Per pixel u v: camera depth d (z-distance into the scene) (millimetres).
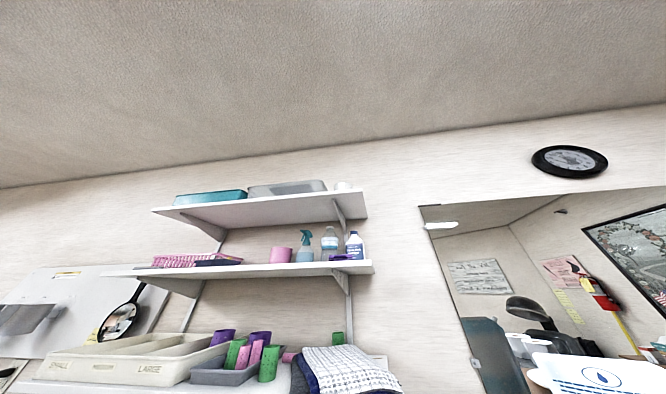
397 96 901
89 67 760
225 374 361
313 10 619
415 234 724
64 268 888
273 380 374
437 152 1000
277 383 362
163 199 1131
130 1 592
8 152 1195
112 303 732
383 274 650
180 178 1248
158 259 644
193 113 963
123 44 693
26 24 637
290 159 1180
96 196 1276
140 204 1137
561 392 288
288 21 643
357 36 685
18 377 631
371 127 1069
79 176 1449
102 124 1014
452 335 518
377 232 757
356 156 1091
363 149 1123
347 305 597
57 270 888
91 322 697
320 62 760
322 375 315
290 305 635
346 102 924
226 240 856
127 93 861
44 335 694
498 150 936
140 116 973
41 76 788
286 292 665
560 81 850
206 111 954
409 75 813
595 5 622
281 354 500
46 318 737
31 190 1490
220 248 831
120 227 1032
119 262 876
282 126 1050
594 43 719
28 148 1167
